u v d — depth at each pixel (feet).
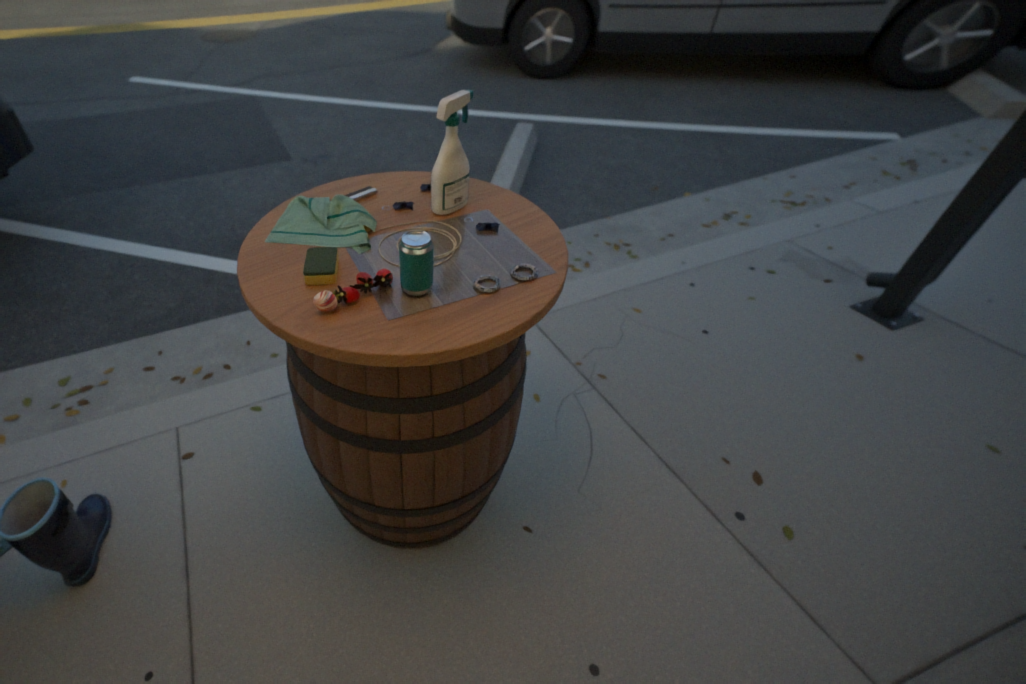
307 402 4.100
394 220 4.204
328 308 3.283
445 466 4.072
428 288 3.395
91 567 5.088
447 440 3.891
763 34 14.177
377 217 4.247
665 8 14.423
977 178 6.475
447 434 3.868
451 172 4.028
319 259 3.615
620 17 14.811
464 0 15.850
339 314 3.321
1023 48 13.321
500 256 3.767
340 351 3.081
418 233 3.297
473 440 4.037
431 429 3.808
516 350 3.999
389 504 4.380
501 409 4.072
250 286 3.570
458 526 5.053
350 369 3.606
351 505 4.688
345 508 4.862
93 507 5.476
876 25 13.541
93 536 5.190
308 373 3.888
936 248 6.950
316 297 3.270
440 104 3.764
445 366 3.558
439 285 3.521
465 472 4.236
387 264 3.726
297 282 3.593
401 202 4.308
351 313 3.326
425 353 3.038
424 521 4.625
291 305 3.402
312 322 3.268
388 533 4.896
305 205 4.415
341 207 4.171
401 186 4.653
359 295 3.405
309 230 4.106
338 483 4.486
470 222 4.141
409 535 4.878
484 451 4.210
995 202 6.571
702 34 14.516
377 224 4.162
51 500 4.842
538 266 3.660
